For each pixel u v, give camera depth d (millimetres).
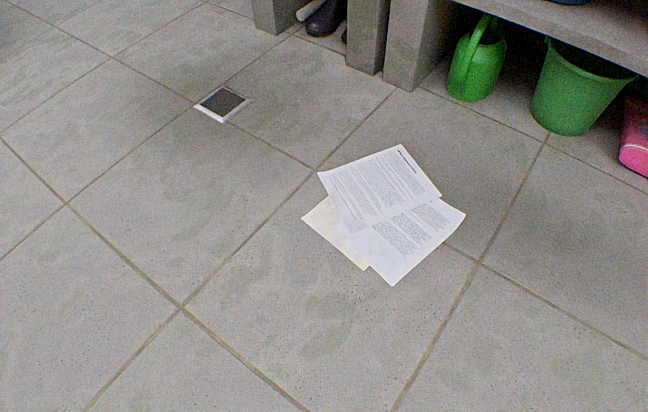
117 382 767
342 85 1308
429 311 860
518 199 1036
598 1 956
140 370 783
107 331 829
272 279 904
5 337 811
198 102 1260
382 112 1231
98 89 1313
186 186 1061
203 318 850
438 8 1110
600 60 1130
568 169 1098
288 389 767
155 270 916
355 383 774
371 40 1228
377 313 858
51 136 1182
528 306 865
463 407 746
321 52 1418
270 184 1065
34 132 1195
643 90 1295
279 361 799
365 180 1068
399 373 785
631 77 958
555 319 846
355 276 908
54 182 1072
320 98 1270
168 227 985
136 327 836
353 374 784
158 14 1602
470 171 1092
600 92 1003
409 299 876
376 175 1079
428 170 1094
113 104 1264
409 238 964
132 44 1474
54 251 943
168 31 1518
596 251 944
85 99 1283
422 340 823
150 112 1236
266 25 1468
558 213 1010
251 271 915
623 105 1270
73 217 1003
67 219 999
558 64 1027
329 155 1129
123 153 1134
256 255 940
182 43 1464
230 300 874
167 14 1599
